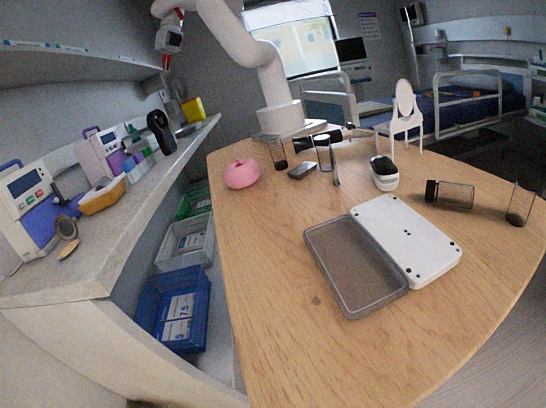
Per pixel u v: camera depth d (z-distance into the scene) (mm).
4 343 243
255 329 165
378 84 2818
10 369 218
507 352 403
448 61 1863
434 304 126
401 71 2714
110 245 279
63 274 246
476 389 379
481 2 926
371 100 1651
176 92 2243
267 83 570
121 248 287
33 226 321
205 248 1022
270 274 214
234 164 422
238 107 2865
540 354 276
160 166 640
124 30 1350
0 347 224
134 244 322
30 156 513
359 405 91
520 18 599
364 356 118
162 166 628
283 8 2210
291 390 114
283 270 214
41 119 572
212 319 773
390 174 254
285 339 150
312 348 137
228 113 2891
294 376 122
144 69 1264
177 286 956
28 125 505
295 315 166
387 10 2223
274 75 554
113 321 261
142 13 1782
